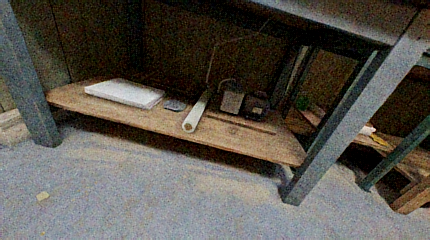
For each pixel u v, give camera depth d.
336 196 0.821
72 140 0.692
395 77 0.404
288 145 0.749
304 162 0.605
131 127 0.874
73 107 0.575
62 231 0.422
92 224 0.452
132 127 0.876
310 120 0.883
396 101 1.215
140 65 1.132
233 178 0.744
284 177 0.844
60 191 0.505
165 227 0.494
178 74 1.243
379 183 1.037
